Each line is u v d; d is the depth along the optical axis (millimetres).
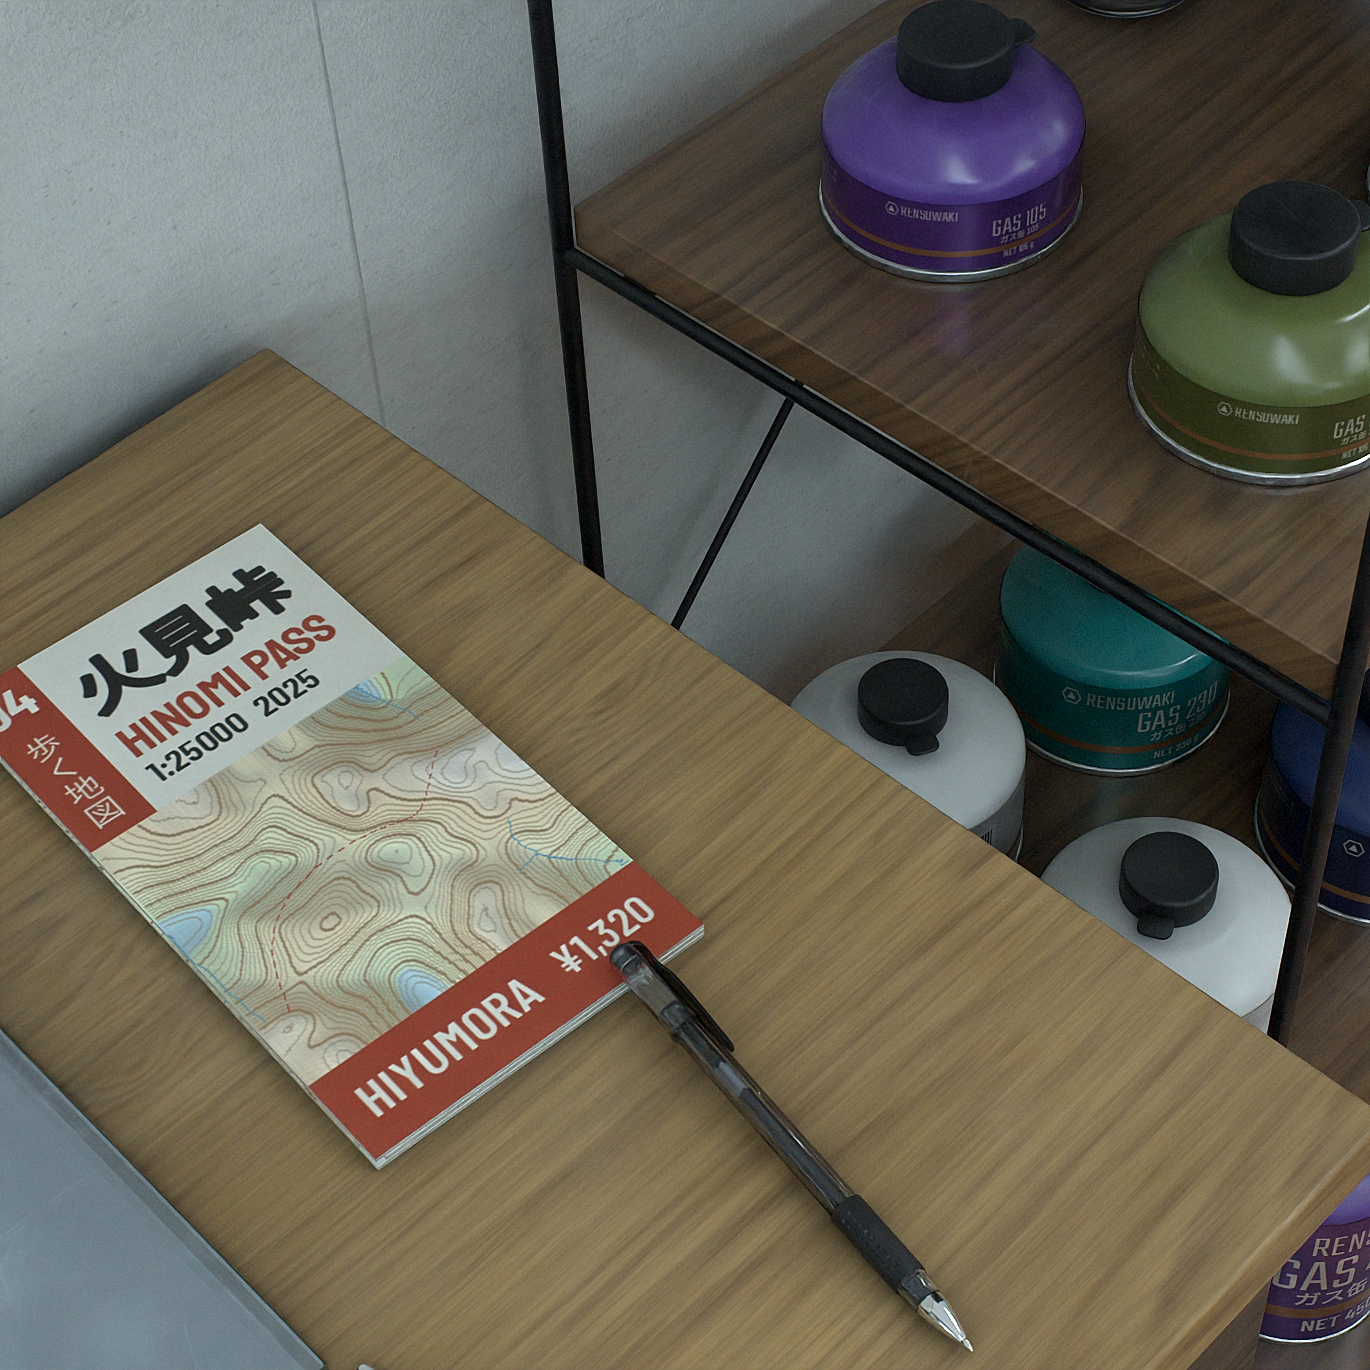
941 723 1163
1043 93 915
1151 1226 687
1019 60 923
